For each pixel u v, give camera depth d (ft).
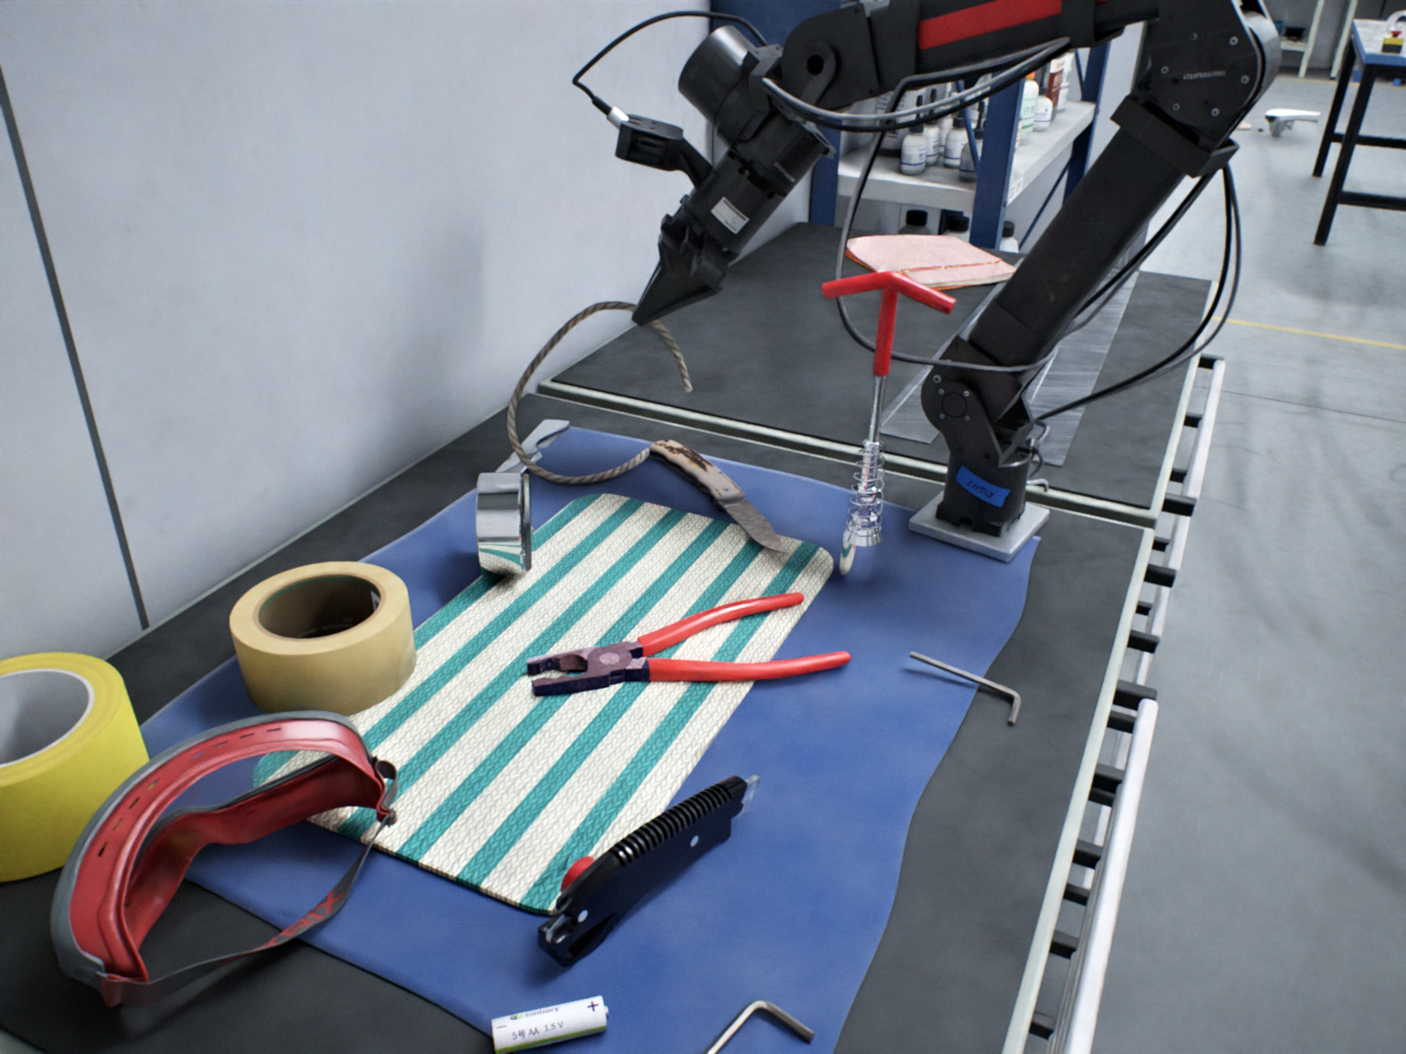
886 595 2.658
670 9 4.010
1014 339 2.595
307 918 1.786
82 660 2.035
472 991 1.688
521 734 2.177
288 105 2.540
